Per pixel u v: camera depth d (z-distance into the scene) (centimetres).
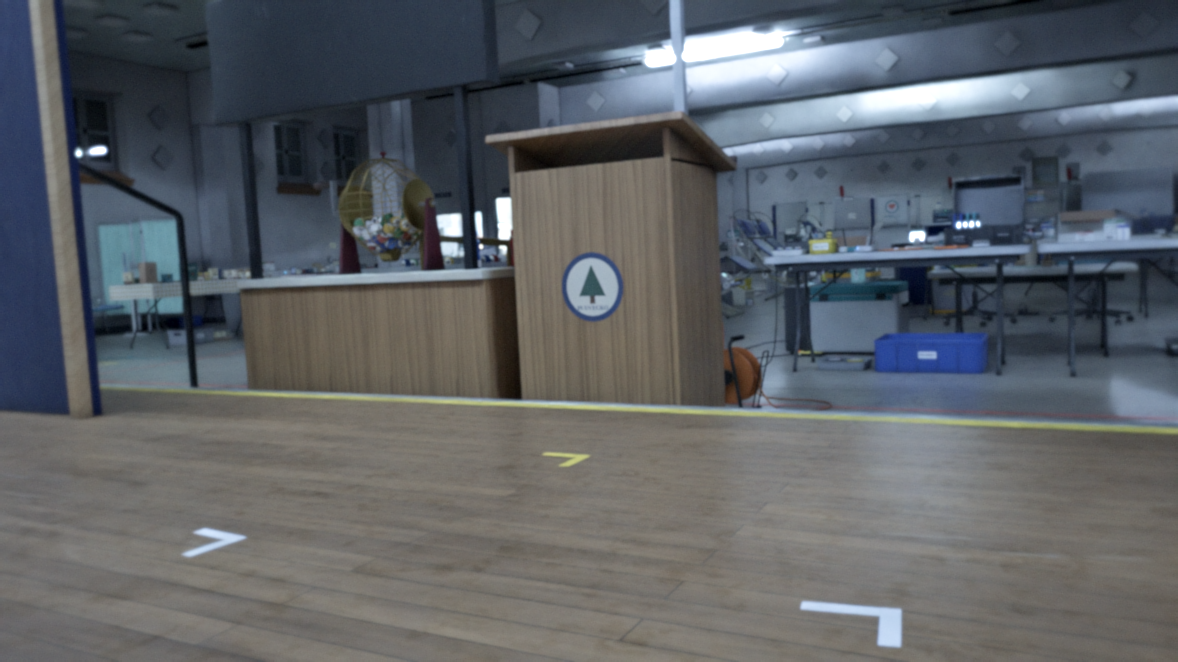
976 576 99.9
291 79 278.9
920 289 1080.3
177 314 1445.1
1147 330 694.4
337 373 282.2
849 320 635.9
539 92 1695.7
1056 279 566.7
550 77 1589.9
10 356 266.8
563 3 1128.0
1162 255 463.8
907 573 101.9
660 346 227.7
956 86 1924.6
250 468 174.1
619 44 1120.3
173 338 1043.3
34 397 263.0
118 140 1378.7
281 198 1640.5
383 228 280.9
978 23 1401.1
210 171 1477.3
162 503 150.5
